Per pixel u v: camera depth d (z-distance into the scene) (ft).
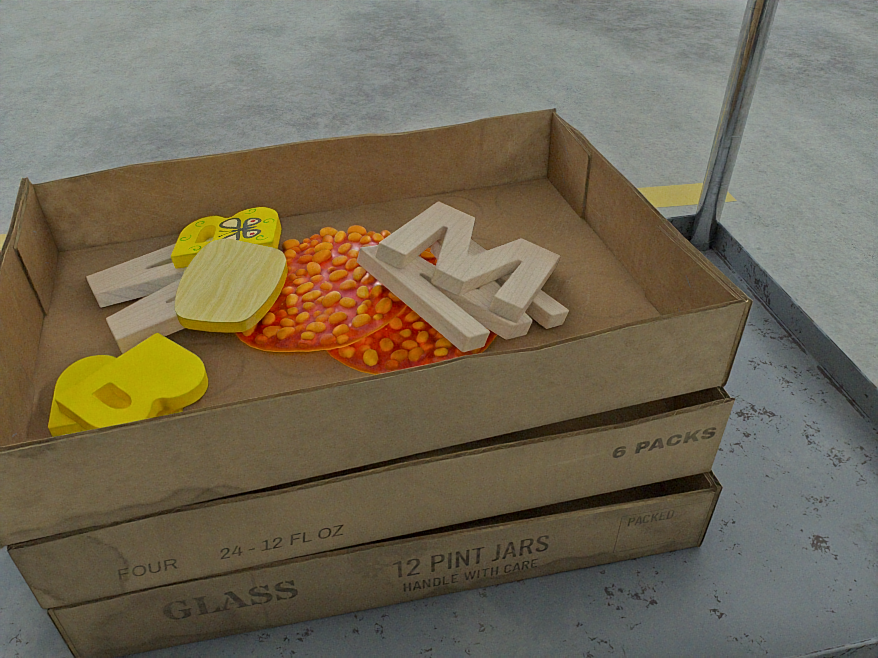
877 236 3.754
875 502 1.796
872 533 1.728
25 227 1.632
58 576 1.306
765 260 3.593
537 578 1.642
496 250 1.665
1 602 1.600
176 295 1.530
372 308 1.558
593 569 1.658
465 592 1.616
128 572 1.343
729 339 1.405
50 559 1.275
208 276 1.566
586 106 4.987
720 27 6.215
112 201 1.823
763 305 2.383
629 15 6.462
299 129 4.725
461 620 1.566
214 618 1.487
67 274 1.791
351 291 1.609
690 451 1.528
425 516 1.448
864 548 1.698
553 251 1.842
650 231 1.630
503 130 1.998
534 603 1.596
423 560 1.509
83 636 1.435
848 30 6.151
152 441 1.169
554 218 1.958
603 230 1.856
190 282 1.554
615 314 1.651
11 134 4.682
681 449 1.517
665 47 5.851
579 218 1.957
